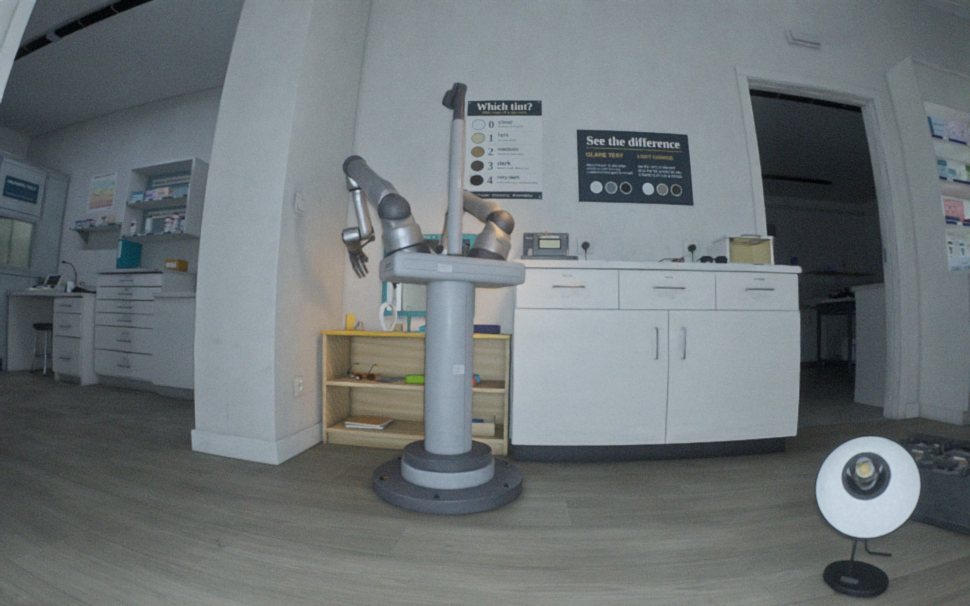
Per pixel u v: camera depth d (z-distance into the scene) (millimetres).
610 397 1756
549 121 2333
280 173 1697
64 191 3443
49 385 2507
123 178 3414
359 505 1289
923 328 2028
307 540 1018
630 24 2336
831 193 5705
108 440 1567
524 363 1794
